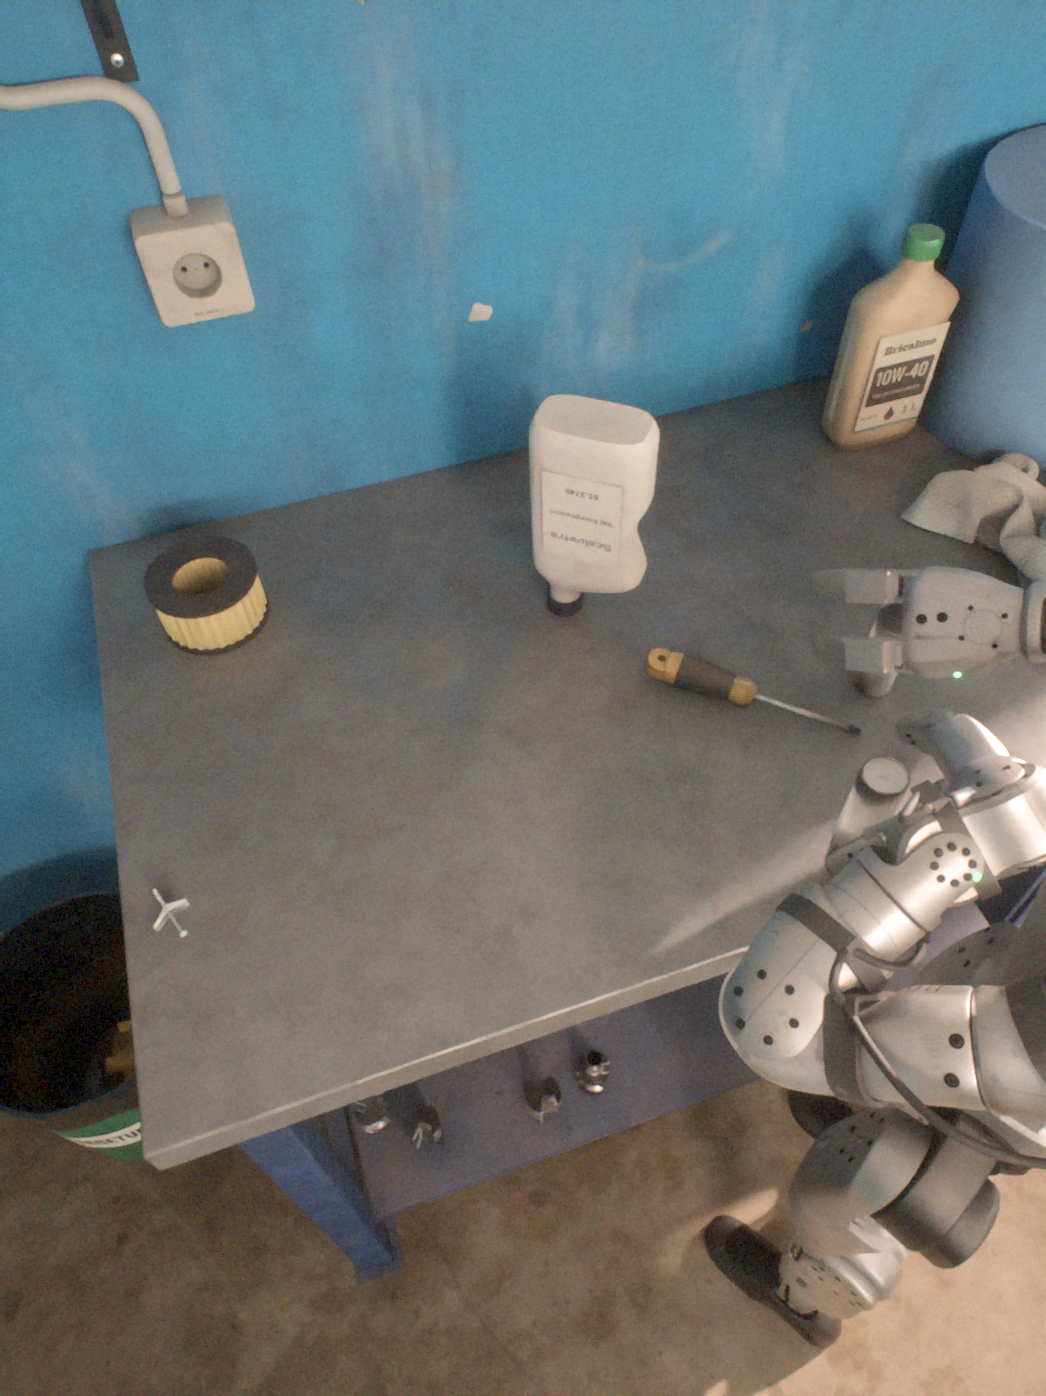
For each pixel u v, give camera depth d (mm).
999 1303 1398
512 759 909
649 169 970
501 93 875
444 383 1077
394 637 1003
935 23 956
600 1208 1480
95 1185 1521
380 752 918
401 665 981
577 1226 1467
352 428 1083
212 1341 1396
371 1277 1430
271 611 1029
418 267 969
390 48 822
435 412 1102
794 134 993
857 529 1078
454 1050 754
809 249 1099
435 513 1113
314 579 1055
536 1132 1370
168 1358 1386
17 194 816
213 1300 1425
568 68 878
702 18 883
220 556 995
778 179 1024
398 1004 774
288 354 994
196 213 842
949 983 1011
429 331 1025
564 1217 1474
